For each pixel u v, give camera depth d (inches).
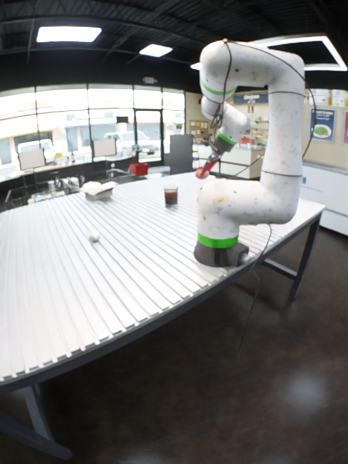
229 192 22.34
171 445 26.02
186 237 32.70
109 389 36.57
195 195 53.52
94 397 34.41
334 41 125.54
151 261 26.91
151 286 23.09
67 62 179.10
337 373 34.33
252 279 70.59
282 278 69.87
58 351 14.30
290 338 46.75
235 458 22.54
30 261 26.31
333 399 28.76
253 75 17.41
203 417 31.21
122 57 212.47
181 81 273.37
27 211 47.72
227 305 60.05
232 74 17.72
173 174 214.94
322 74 170.56
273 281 68.77
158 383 38.57
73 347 14.87
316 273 70.63
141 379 39.36
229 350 45.80
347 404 26.26
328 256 80.51
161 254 28.33
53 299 19.90
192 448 25.34
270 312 56.01
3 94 176.43
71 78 190.18
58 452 18.31
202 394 35.94
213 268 25.19
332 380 33.13
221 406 33.10
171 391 36.82
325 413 26.45
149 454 24.20
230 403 33.50
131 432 28.19
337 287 62.01
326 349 41.33
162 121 282.11
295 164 20.09
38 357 13.85
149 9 120.94
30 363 12.76
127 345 47.73
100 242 31.61
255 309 57.69
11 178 175.52
